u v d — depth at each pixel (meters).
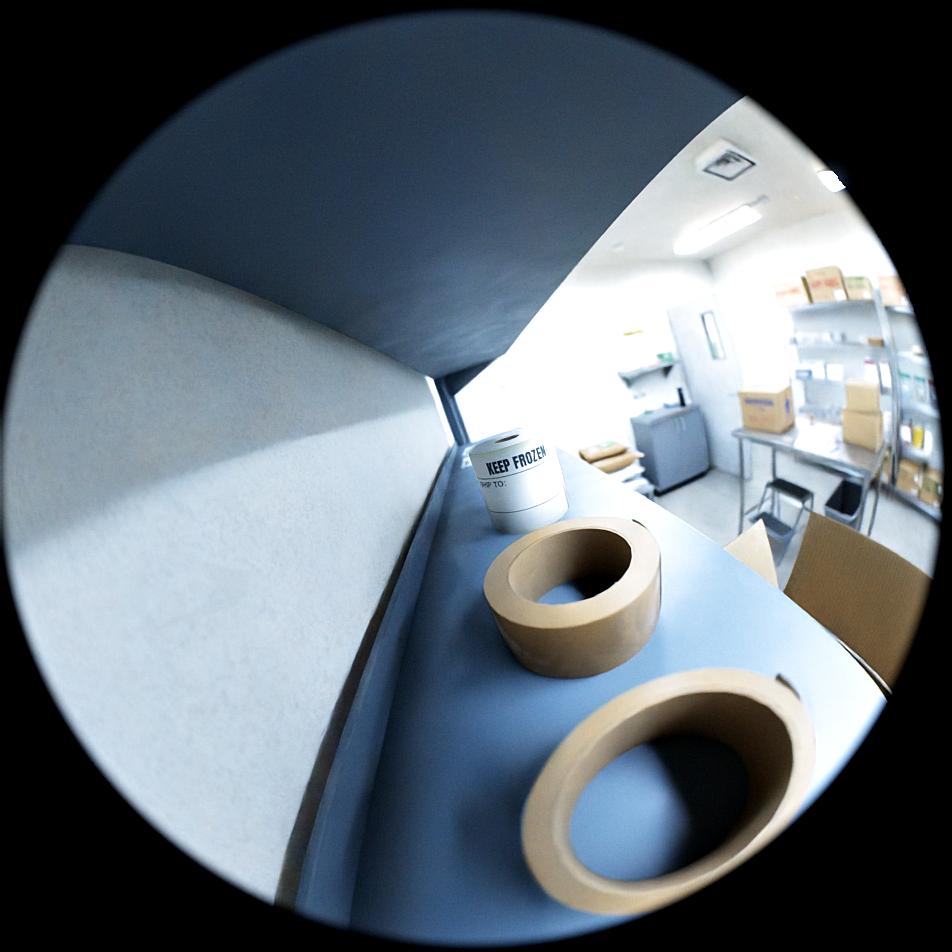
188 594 0.081
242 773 0.051
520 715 0.126
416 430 0.671
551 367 2.967
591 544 0.208
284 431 0.196
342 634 0.182
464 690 0.156
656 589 0.136
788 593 0.248
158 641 0.055
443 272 0.250
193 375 0.110
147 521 0.070
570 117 0.060
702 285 2.590
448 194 0.127
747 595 0.123
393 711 0.149
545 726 0.114
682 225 1.563
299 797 0.066
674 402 2.844
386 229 0.147
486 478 0.336
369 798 0.083
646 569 0.139
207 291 0.117
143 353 0.072
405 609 0.242
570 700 0.125
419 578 0.304
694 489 2.727
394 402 0.553
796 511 1.505
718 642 0.110
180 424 0.099
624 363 2.934
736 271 2.066
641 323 2.801
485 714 0.134
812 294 0.957
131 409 0.067
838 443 0.700
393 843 0.055
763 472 2.276
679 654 0.119
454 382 1.167
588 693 0.125
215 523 0.112
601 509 0.319
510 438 0.371
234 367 0.148
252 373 0.167
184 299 0.097
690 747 0.066
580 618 0.128
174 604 0.071
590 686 0.129
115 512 0.054
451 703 0.148
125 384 0.062
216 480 0.120
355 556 0.244
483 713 0.135
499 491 0.331
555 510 0.334
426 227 0.161
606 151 0.088
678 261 2.528
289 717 0.100
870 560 0.095
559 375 2.988
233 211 0.065
